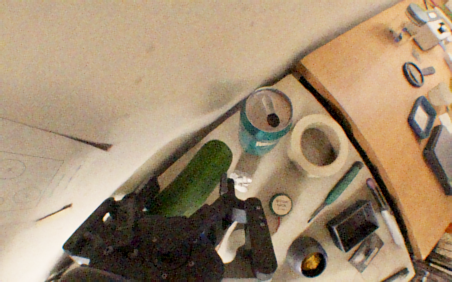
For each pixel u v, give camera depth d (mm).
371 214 213
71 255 73
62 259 302
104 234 101
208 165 139
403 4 172
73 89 78
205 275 62
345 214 223
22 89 51
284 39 175
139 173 265
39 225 143
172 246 67
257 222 88
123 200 114
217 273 64
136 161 224
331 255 242
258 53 178
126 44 78
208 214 89
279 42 177
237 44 142
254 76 231
